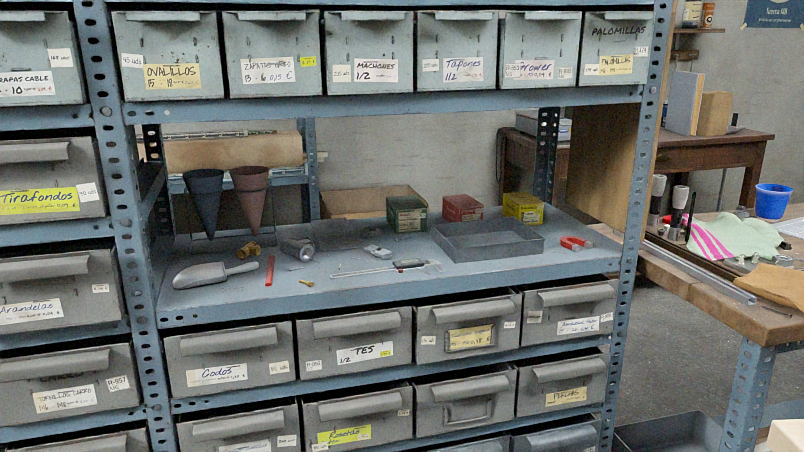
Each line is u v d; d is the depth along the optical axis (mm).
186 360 1009
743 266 1202
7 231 876
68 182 869
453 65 966
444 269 1137
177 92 870
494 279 1135
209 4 1204
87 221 902
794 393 2271
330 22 887
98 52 831
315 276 1108
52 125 847
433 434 1194
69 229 899
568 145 2524
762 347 1016
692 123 2705
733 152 2759
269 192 2759
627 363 2478
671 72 3132
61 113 846
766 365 1033
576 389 1264
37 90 813
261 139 2468
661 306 2978
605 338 1259
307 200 2814
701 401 2226
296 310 1044
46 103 822
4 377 909
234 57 871
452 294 1415
